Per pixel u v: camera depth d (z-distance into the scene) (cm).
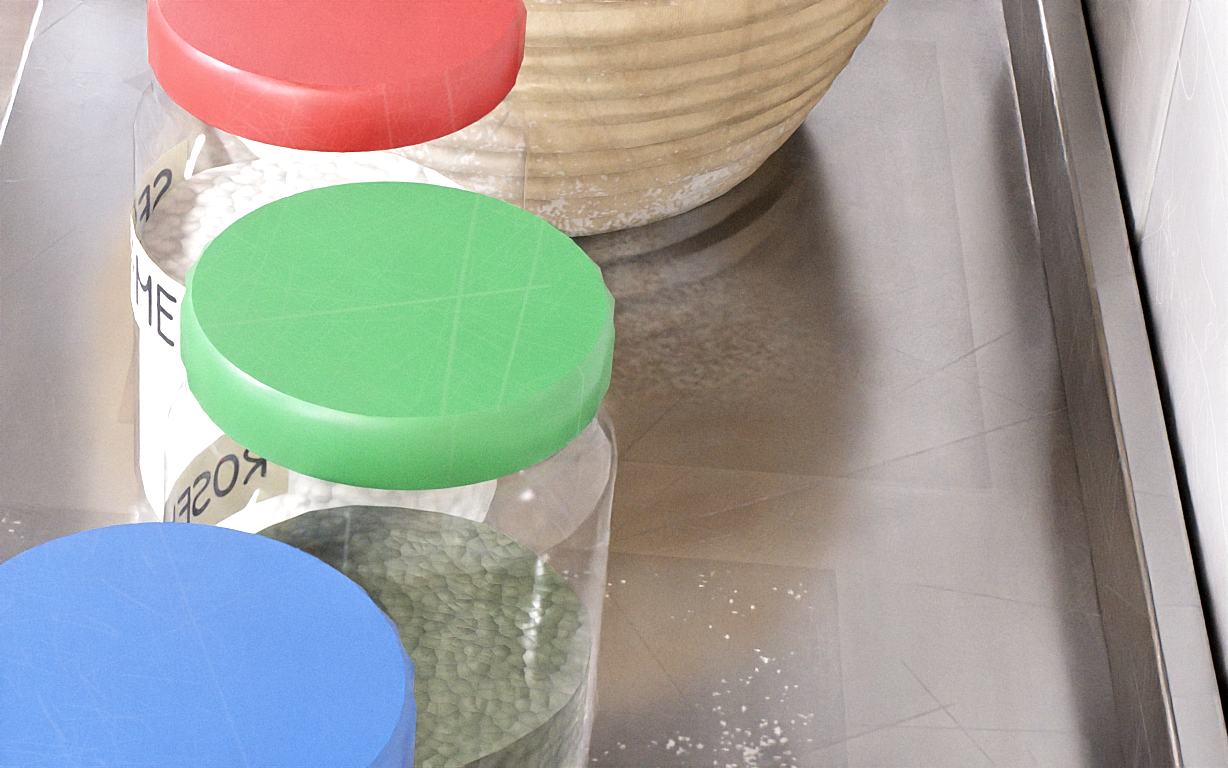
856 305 85.0
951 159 90.5
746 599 75.7
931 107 92.6
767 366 82.9
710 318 84.6
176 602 55.1
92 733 52.6
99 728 52.7
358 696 53.2
